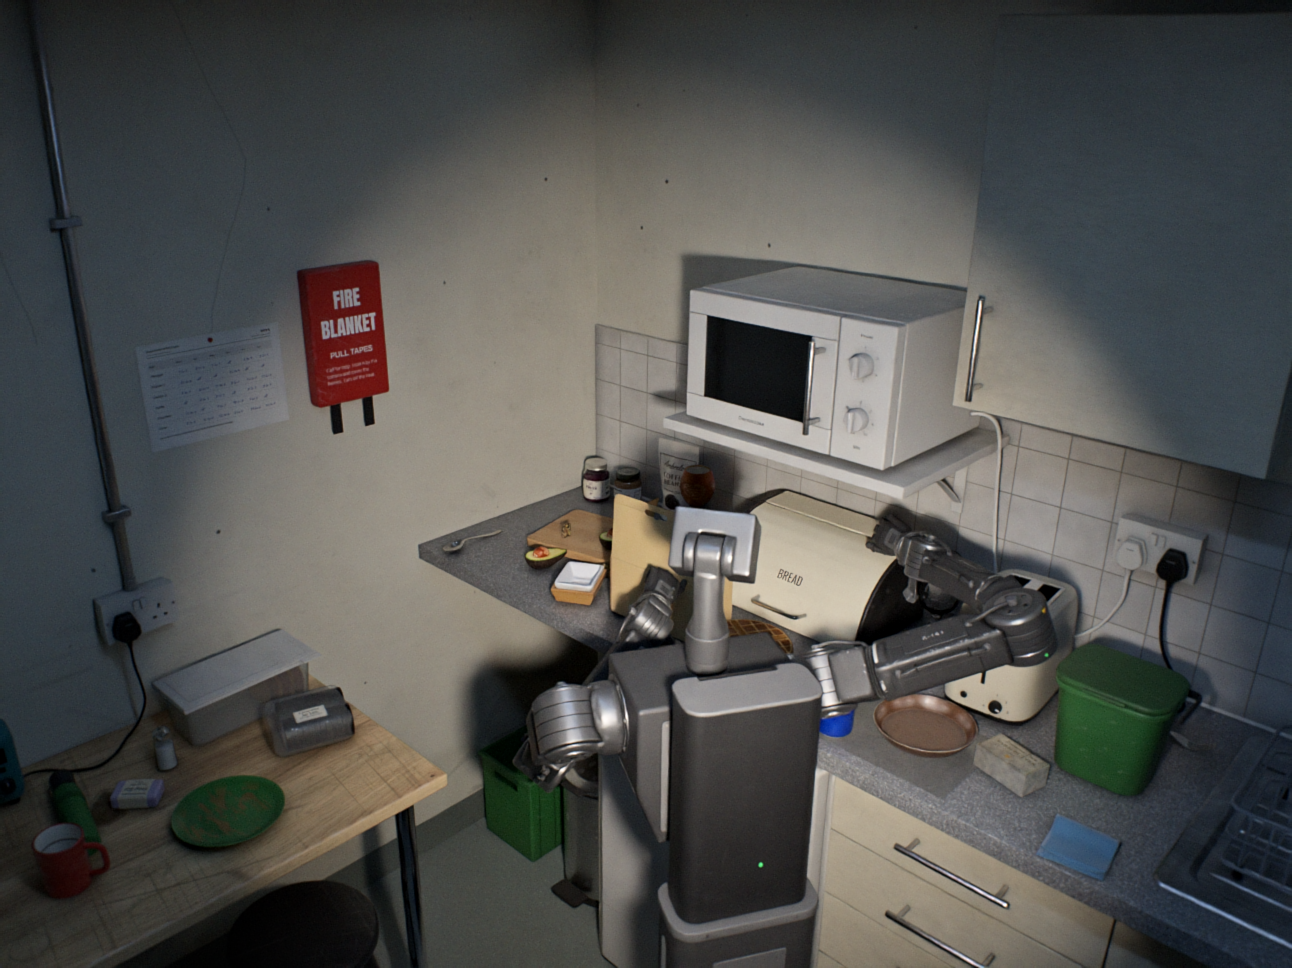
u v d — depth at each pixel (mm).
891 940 1879
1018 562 2142
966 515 2197
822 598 2144
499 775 2975
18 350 1831
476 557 2529
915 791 1720
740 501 2631
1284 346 1431
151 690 2190
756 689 1411
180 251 1995
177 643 2206
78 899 1700
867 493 2356
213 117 1970
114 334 1947
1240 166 1410
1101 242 1571
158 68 1873
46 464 1918
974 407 1789
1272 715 1860
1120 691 1662
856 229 2211
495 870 2840
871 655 1627
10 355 1824
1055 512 2058
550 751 1527
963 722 1875
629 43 2508
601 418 2915
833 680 1630
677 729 1408
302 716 2079
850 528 2240
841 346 1845
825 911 1979
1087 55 1512
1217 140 1422
